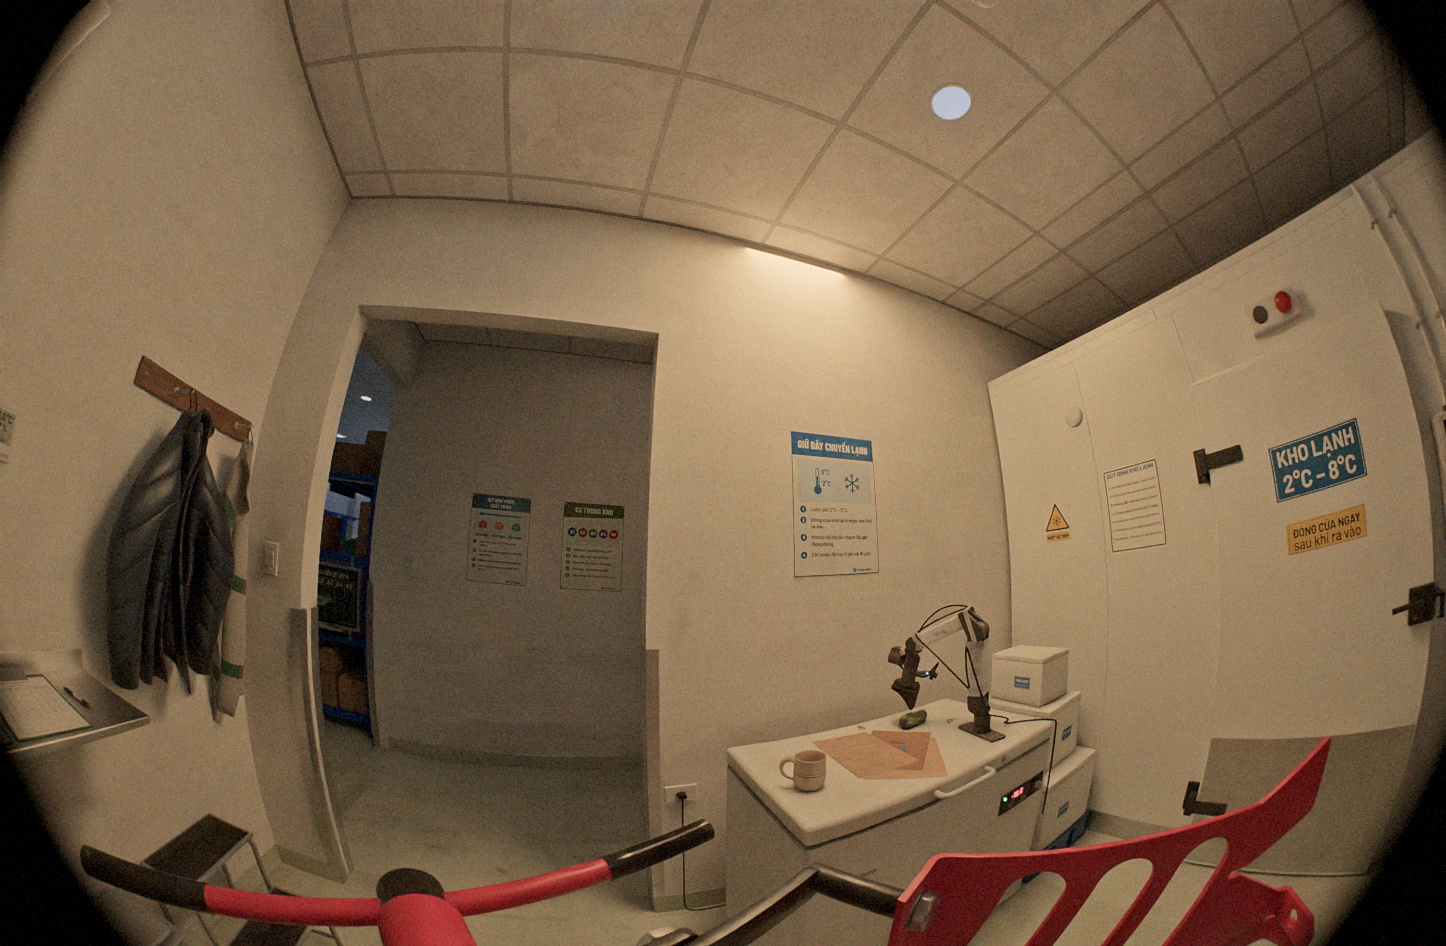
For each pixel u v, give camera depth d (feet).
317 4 1.584
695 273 6.101
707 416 5.574
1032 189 4.717
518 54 3.177
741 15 2.998
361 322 4.510
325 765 2.961
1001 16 2.456
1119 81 2.573
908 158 4.684
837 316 6.783
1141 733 3.483
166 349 1.733
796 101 4.045
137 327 1.293
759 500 5.510
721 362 5.846
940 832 2.763
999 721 3.957
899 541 6.067
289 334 3.874
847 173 5.083
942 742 3.743
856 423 6.335
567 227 5.624
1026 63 2.900
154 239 1.236
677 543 5.031
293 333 3.901
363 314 4.522
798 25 3.077
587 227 5.729
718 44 3.344
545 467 9.432
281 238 3.219
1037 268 6.393
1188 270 5.173
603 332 5.604
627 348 10.094
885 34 3.041
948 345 7.613
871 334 6.939
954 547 6.411
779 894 0.798
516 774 6.985
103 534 0.954
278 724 2.686
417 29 2.482
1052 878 2.847
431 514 8.274
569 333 5.591
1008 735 3.510
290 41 1.771
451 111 3.684
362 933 1.570
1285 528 2.115
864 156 4.763
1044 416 6.334
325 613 6.993
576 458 9.723
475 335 9.115
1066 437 5.873
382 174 4.307
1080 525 5.444
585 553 9.234
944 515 6.494
